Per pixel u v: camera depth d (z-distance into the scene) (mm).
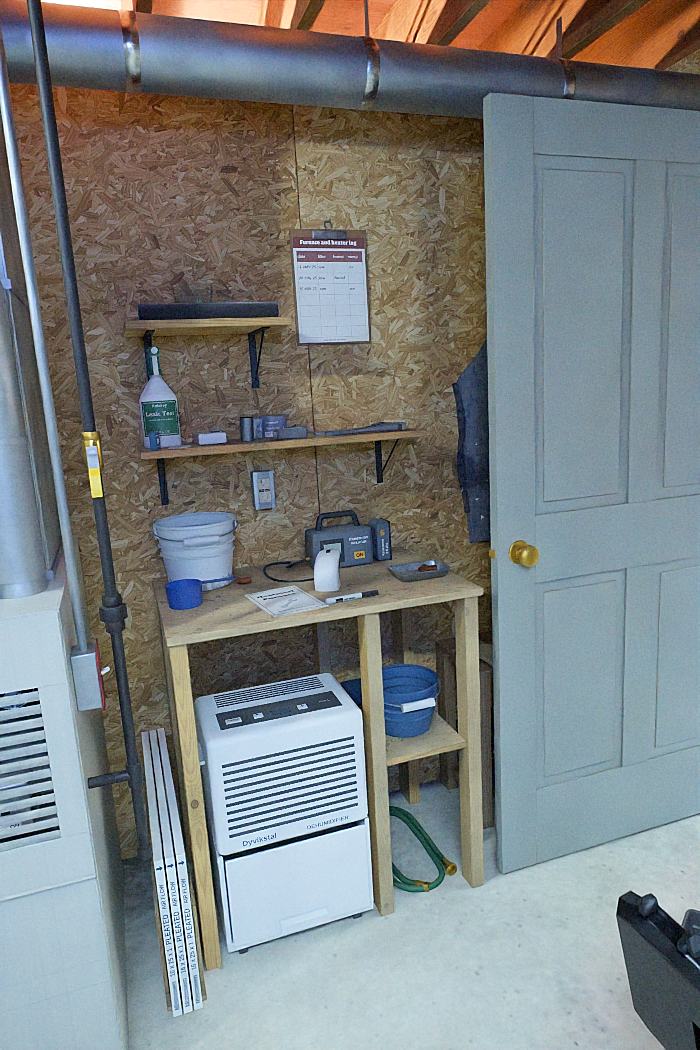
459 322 2184
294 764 1662
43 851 1271
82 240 1800
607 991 1582
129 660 2024
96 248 1814
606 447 1832
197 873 1644
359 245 2033
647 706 2031
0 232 1276
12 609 1225
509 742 1888
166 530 1808
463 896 1897
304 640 2194
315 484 2119
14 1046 1315
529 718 1897
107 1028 1372
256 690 1837
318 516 2000
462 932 1774
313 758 1676
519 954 1697
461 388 2218
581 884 1917
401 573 1903
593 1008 1542
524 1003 1563
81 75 1501
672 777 2113
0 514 1257
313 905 1742
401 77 1689
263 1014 1572
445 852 2078
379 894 1831
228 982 1663
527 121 1603
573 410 1780
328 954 1728
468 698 1812
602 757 2011
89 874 1306
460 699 1850
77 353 1203
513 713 1876
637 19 2322
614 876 1941
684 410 1896
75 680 1300
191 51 1528
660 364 1849
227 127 1868
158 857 1497
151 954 1759
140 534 1974
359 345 2090
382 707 1732
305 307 2012
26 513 1283
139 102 1790
